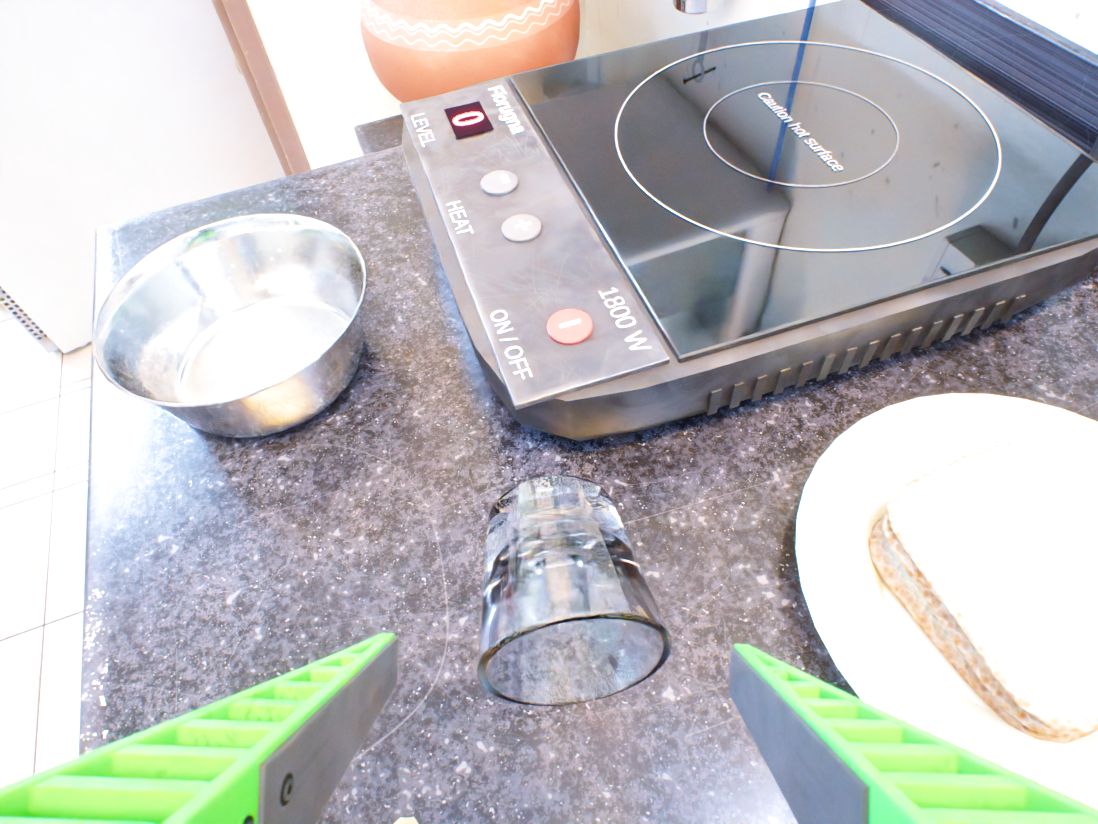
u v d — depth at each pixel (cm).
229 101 147.0
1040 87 45.2
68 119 132.1
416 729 27.8
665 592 30.6
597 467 34.7
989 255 33.3
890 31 46.9
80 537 133.2
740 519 32.5
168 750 10.6
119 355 35.8
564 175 40.0
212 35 137.3
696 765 26.4
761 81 44.1
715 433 35.5
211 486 35.5
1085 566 25.1
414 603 31.0
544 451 35.5
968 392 36.1
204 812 8.9
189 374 40.0
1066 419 32.5
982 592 25.2
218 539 33.6
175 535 33.9
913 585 28.7
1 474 143.5
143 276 38.2
